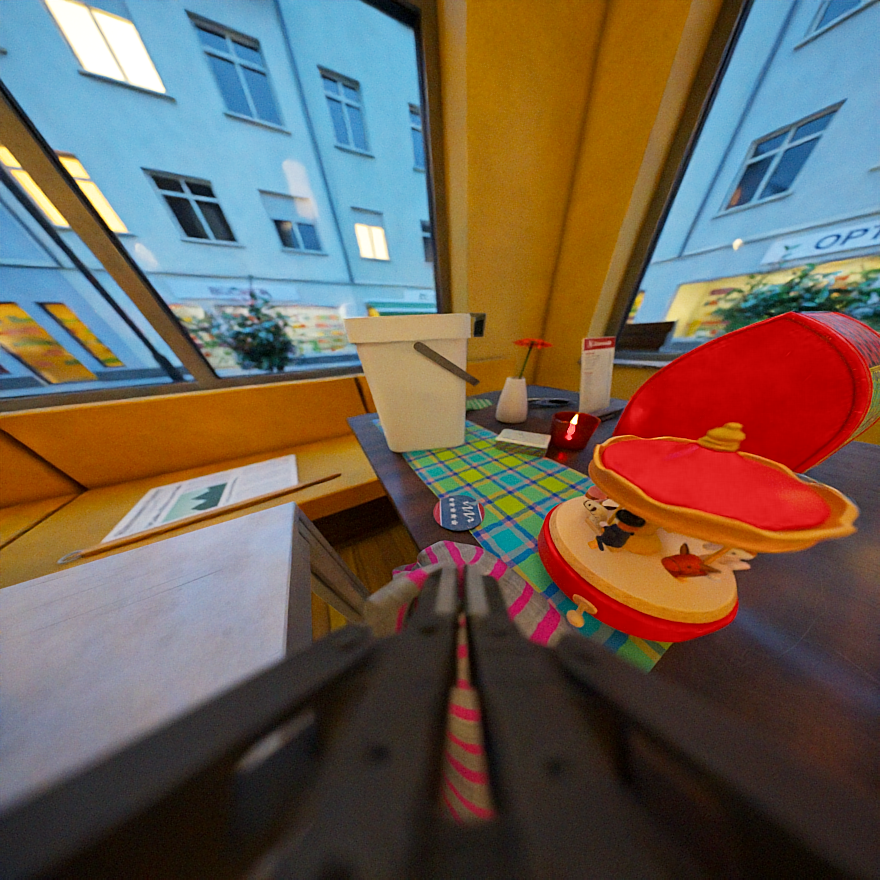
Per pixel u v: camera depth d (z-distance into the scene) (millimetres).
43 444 636
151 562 186
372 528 858
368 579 776
